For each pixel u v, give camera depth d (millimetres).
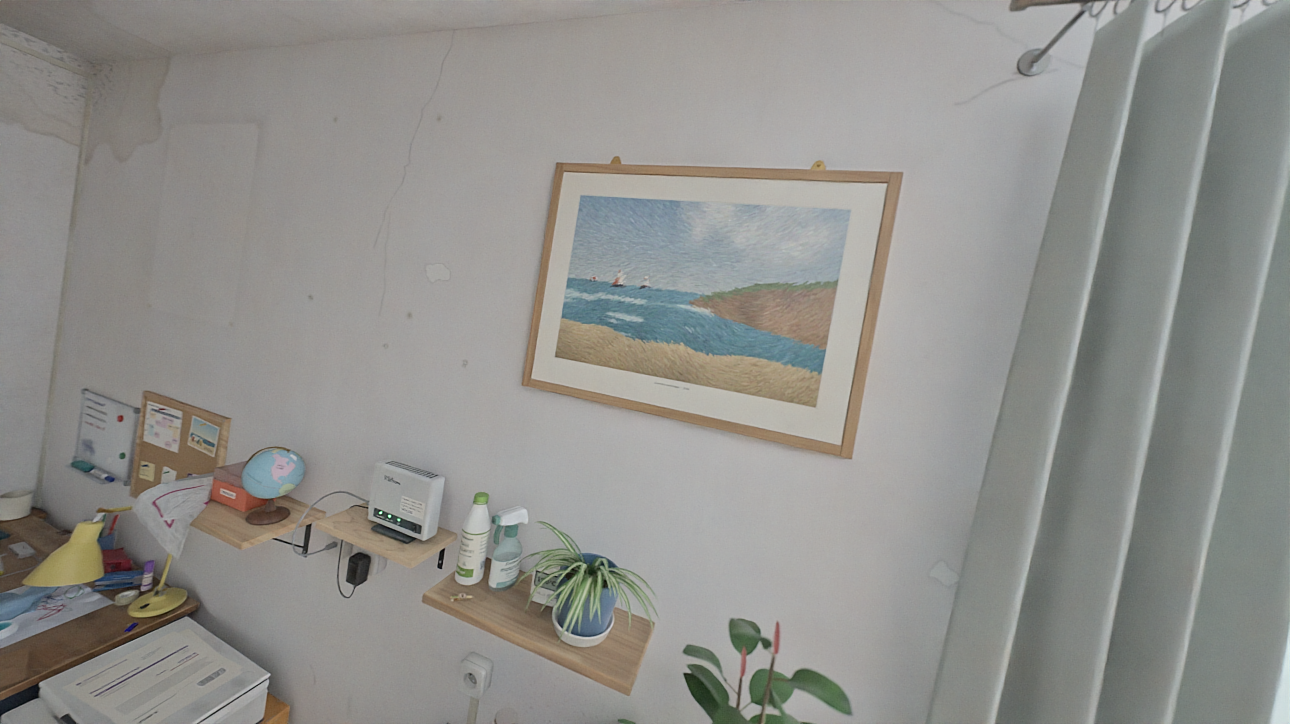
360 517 1066
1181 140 528
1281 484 498
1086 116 582
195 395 1416
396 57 1172
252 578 1303
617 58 961
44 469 1710
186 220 1457
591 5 950
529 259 1020
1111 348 567
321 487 1220
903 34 781
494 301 1049
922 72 769
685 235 886
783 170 822
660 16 931
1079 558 563
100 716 970
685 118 907
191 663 1131
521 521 944
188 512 1086
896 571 761
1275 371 520
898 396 768
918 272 763
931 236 758
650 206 912
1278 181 490
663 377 893
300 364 1261
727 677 849
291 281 1282
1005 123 728
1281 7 511
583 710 945
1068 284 564
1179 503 527
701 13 902
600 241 947
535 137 1024
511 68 1051
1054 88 708
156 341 1494
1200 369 528
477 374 1059
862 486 782
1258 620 499
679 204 892
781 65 847
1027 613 631
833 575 794
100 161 1641
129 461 1503
